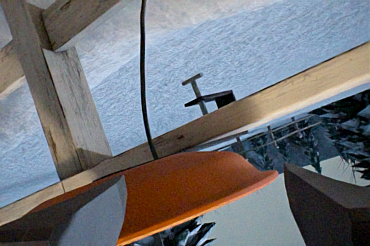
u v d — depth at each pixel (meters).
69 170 1.095
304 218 0.198
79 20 1.050
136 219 0.544
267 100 0.723
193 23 1.483
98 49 1.641
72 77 1.132
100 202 0.201
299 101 0.691
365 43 0.624
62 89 1.104
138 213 0.548
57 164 1.121
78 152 1.074
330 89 0.661
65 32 1.085
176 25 1.466
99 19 1.023
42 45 1.111
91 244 0.191
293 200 0.210
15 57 1.222
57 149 1.114
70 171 1.093
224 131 0.780
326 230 0.174
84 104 1.127
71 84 1.124
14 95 1.952
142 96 0.724
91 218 0.192
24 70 1.159
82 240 0.183
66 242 0.171
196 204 0.551
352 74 0.638
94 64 1.808
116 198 0.218
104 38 1.573
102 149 1.116
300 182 0.196
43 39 1.118
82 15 1.041
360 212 0.150
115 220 0.216
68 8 1.068
